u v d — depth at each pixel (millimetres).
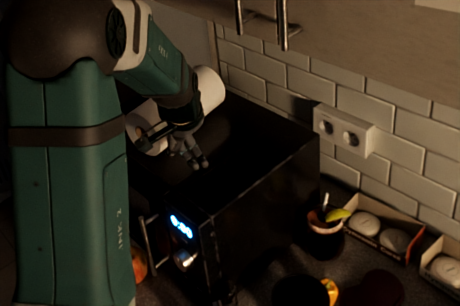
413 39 636
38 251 399
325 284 1027
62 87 384
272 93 1389
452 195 1072
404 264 1100
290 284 986
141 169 1074
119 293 413
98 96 392
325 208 1135
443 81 628
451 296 1028
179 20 1413
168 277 1153
